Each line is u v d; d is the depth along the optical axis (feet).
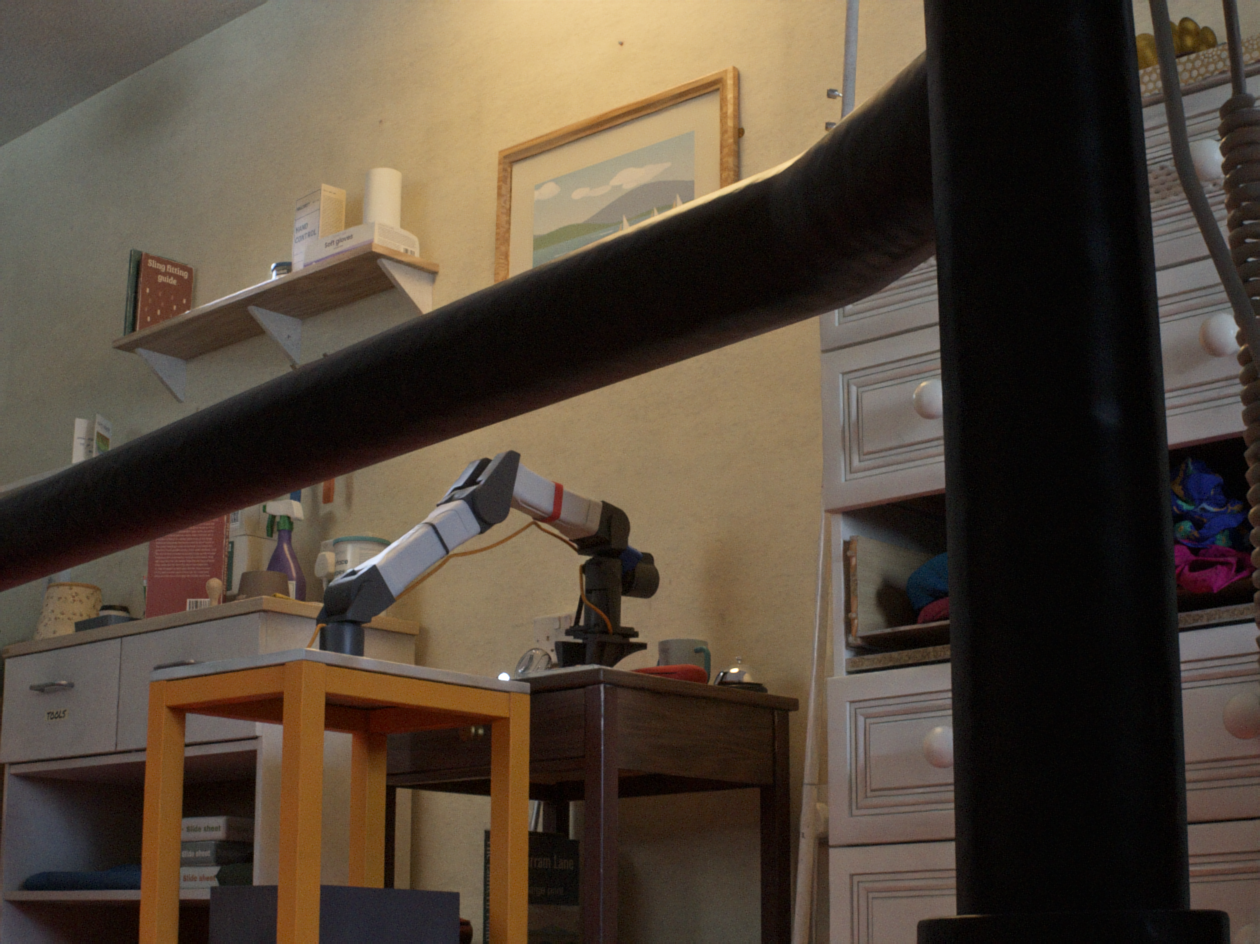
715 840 10.371
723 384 10.910
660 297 0.952
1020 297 0.695
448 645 12.042
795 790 10.078
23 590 15.605
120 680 12.177
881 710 7.809
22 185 16.867
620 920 10.714
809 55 10.912
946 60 0.735
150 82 15.688
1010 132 0.710
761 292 0.913
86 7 14.740
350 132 13.682
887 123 0.790
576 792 10.857
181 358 14.510
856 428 8.158
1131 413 0.686
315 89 14.072
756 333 0.959
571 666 10.142
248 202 14.382
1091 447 0.678
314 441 1.189
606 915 8.850
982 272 0.706
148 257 14.343
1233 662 6.829
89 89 16.172
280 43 14.498
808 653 10.182
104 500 1.388
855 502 8.080
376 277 12.824
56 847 13.189
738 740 9.749
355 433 1.160
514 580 11.752
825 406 8.273
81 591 14.066
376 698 8.421
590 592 10.165
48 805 13.201
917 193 0.794
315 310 13.463
